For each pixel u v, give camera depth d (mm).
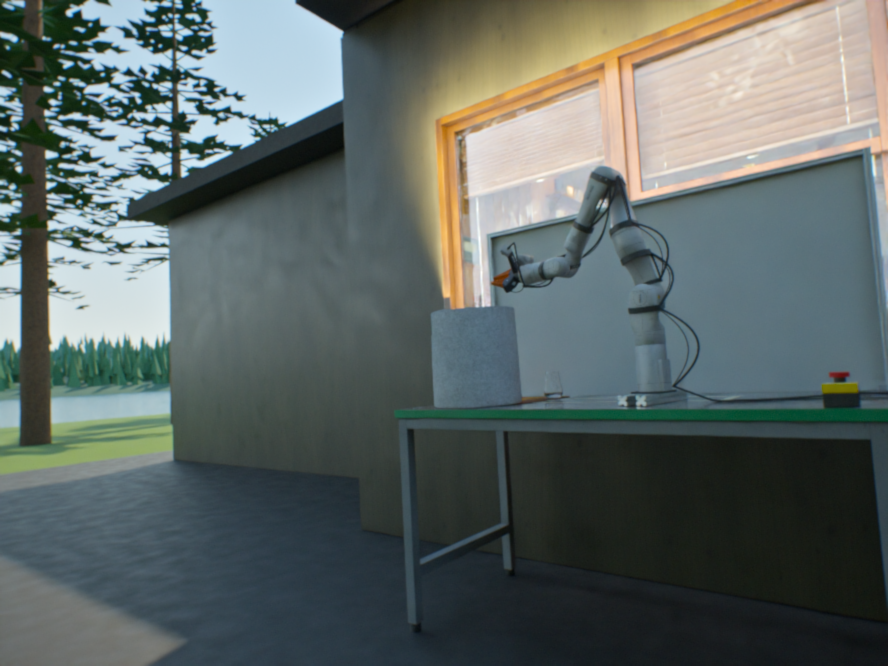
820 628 1916
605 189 1850
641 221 2265
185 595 2527
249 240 6354
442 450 3079
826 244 1887
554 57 2714
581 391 2408
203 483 5406
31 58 6222
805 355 1918
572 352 2437
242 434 6367
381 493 3347
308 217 5741
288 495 4624
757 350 2006
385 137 3380
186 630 2163
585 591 2335
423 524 3149
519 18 2836
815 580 2045
